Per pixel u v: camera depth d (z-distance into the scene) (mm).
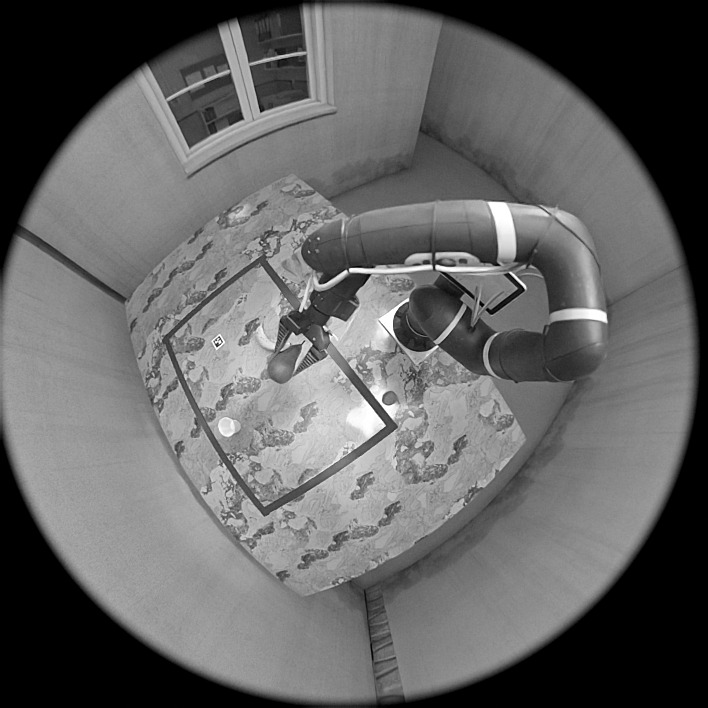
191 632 199
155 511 574
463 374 926
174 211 1083
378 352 945
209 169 1004
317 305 528
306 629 535
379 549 771
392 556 760
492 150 1856
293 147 1254
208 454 854
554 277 213
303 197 1123
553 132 869
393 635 610
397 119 1368
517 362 339
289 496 826
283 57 487
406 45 496
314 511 813
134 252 1051
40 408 242
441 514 802
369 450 868
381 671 334
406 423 888
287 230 1071
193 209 1194
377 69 722
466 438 872
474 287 514
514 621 302
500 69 640
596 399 1142
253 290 1002
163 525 554
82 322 648
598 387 1198
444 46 722
